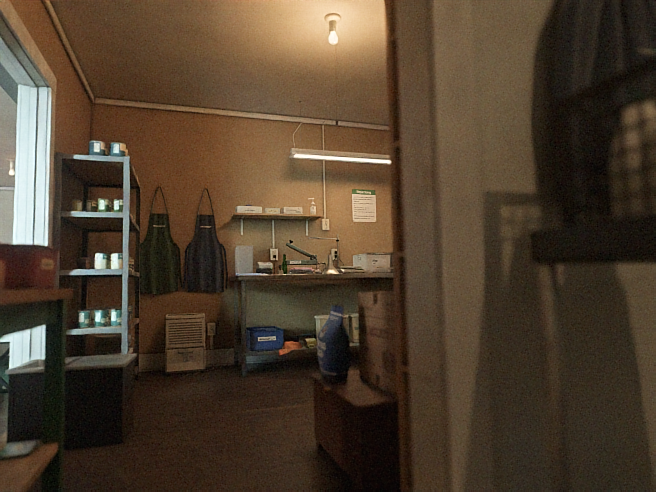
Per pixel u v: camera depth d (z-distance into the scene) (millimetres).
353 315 4330
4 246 1487
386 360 1847
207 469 1934
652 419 1160
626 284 1169
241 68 3743
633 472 1126
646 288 1190
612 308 1148
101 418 2267
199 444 2241
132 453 2140
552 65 1150
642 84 1128
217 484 1786
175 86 4052
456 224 1000
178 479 1840
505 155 1082
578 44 1051
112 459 2071
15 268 1497
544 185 1111
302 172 4844
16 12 2255
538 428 1049
